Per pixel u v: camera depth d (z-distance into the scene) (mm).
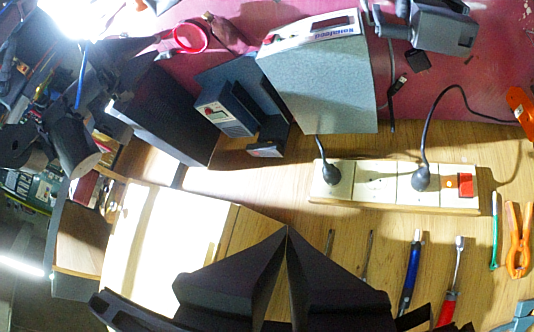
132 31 304
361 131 327
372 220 332
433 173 269
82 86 164
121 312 55
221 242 225
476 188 210
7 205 1410
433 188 261
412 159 331
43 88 1222
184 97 493
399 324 51
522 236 125
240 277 57
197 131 542
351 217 357
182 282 52
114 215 540
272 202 465
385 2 168
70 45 880
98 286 448
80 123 182
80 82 143
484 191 216
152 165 905
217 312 55
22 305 590
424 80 255
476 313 138
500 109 190
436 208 252
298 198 435
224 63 365
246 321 55
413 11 119
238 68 371
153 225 309
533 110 93
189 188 654
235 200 525
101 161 3344
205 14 242
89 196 465
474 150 251
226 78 408
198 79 429
